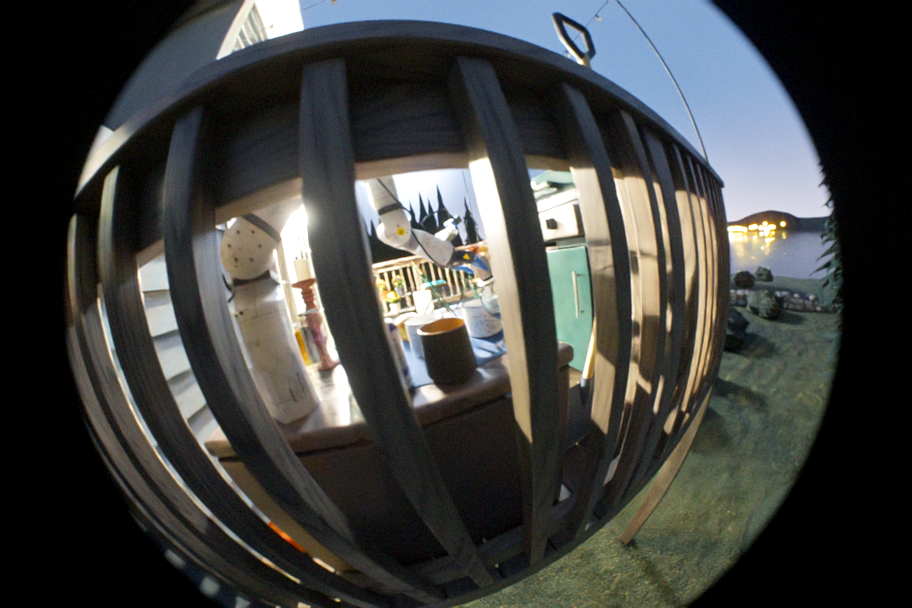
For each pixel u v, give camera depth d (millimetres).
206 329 87
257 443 99
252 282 258
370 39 88
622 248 186
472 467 316
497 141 135
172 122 52
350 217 113
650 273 235
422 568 222
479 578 195
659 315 231
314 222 107
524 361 160
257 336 246
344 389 367
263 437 108
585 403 588
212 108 73
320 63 89
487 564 240
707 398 688
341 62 94
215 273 104
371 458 262
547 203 916
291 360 286
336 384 391
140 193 63
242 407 99
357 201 115
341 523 136
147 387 64
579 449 596
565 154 196
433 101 151
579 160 183
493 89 131
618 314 191
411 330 451
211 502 75
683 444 796
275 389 257
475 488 325
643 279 248
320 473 238
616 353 198
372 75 126
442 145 157
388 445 129
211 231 100
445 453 297
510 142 139
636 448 270
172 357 291
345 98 102
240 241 220
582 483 263
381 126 141
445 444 295
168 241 70
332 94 98
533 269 151
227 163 103
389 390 127
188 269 79
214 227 103
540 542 222
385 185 469
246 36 374
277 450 116
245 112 101
